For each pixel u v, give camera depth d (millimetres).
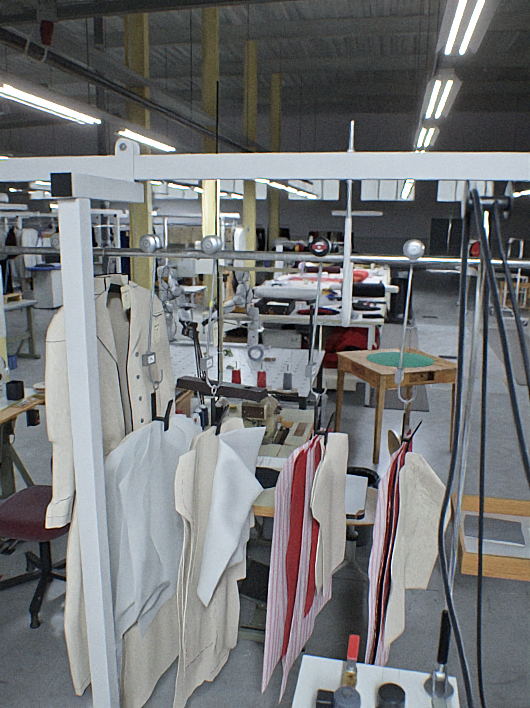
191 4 2958
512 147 22104
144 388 1838
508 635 2625
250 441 1860
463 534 2549
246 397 2651
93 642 1435
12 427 3745
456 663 2454
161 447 1688
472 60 15966
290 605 1588
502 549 2430
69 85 20619
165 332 1942
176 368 4430
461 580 3045
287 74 18762
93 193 1250
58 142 25866
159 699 2247
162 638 1956
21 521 2614
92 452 1317
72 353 1272
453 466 973
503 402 6150
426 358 4851
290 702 2244
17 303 7432
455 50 3456
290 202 24315
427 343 9155
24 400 3402
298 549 1600
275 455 2696
